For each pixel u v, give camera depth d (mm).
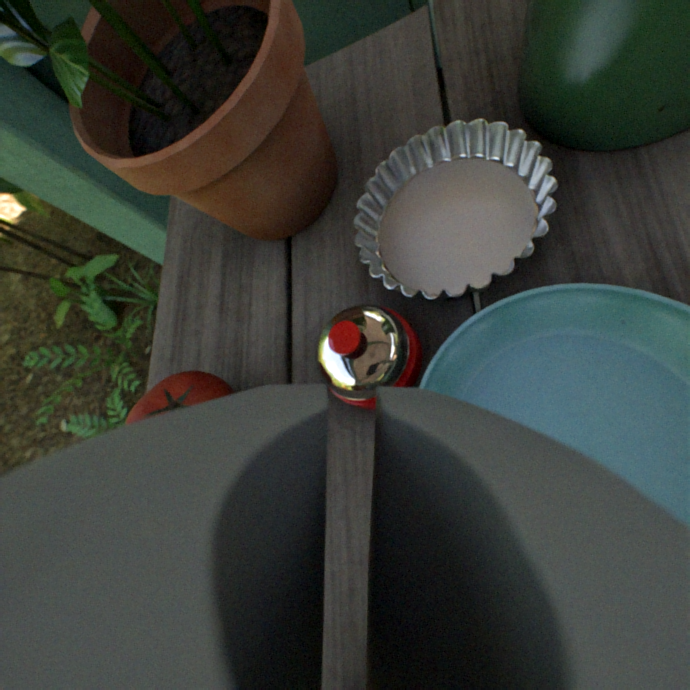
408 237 260
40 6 446
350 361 210
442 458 51
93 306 1630
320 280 278
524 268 227
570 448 51
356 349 210
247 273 306
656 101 201
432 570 55
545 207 217
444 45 299
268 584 53
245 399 72
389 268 259
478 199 249
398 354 210
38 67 491
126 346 1736
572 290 190
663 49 184
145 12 258
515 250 230
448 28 302
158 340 320
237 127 196
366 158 295
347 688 199
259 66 189
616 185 222
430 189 265
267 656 56
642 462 177
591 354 197
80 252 1989
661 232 206
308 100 239
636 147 224
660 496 172
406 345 216
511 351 211
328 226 290
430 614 56
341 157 305
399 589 66
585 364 196
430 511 55
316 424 63
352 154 302
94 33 250
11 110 459
